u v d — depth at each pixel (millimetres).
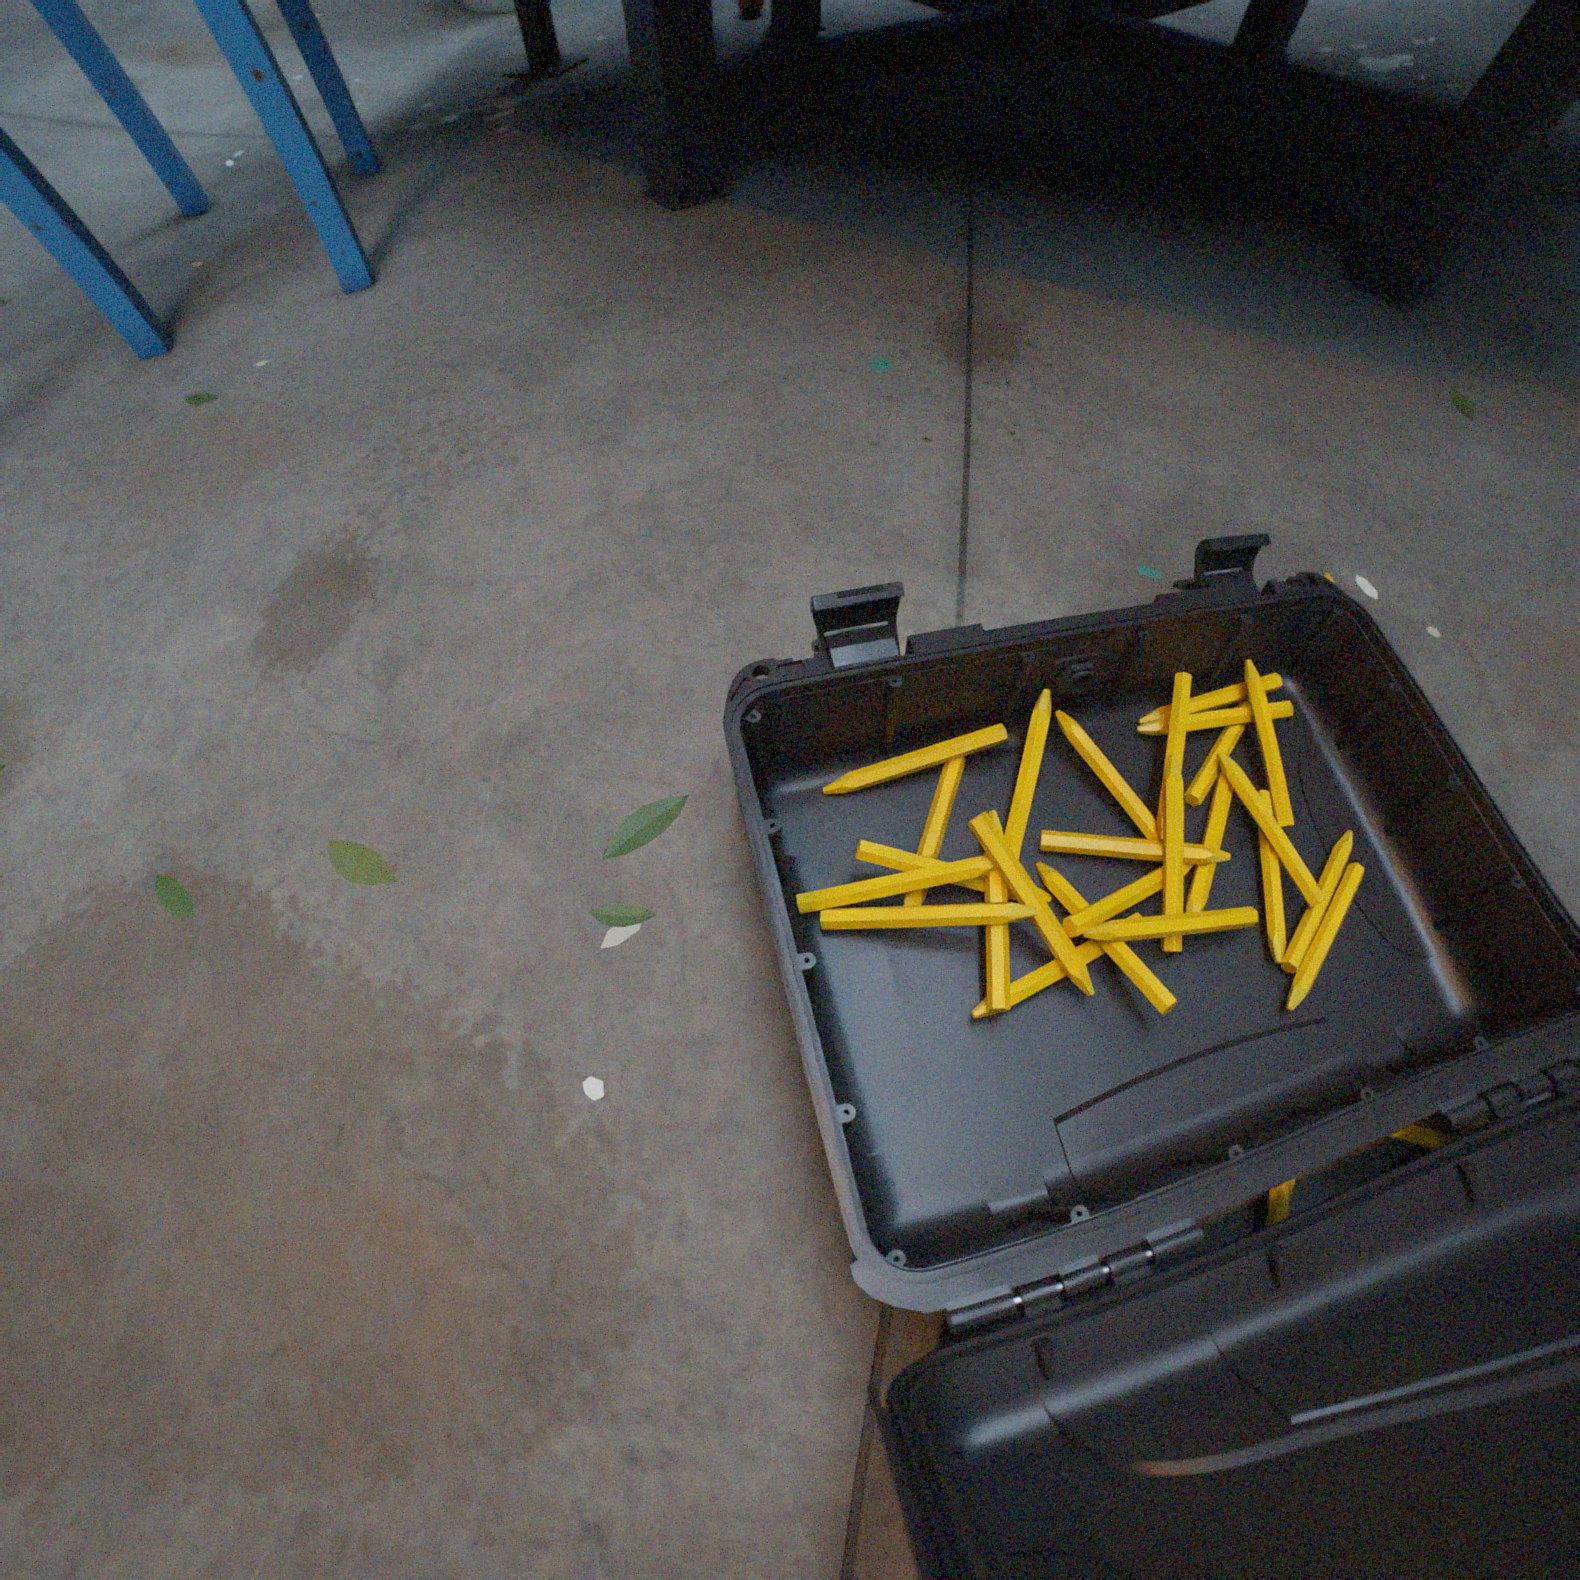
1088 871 476
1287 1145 308
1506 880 378
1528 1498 183
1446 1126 309
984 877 453
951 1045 428
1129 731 525
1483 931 403
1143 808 477
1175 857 445
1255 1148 318
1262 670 537
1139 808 477
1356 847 474
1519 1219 274
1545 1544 173
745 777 411
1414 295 841
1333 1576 173
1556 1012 350
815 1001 435
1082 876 474
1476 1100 311
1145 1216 302
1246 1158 311
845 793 506
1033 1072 418
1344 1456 203
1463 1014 412
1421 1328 238
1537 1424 201
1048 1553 194
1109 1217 300
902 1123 406
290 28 902
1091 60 969
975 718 506
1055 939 425
